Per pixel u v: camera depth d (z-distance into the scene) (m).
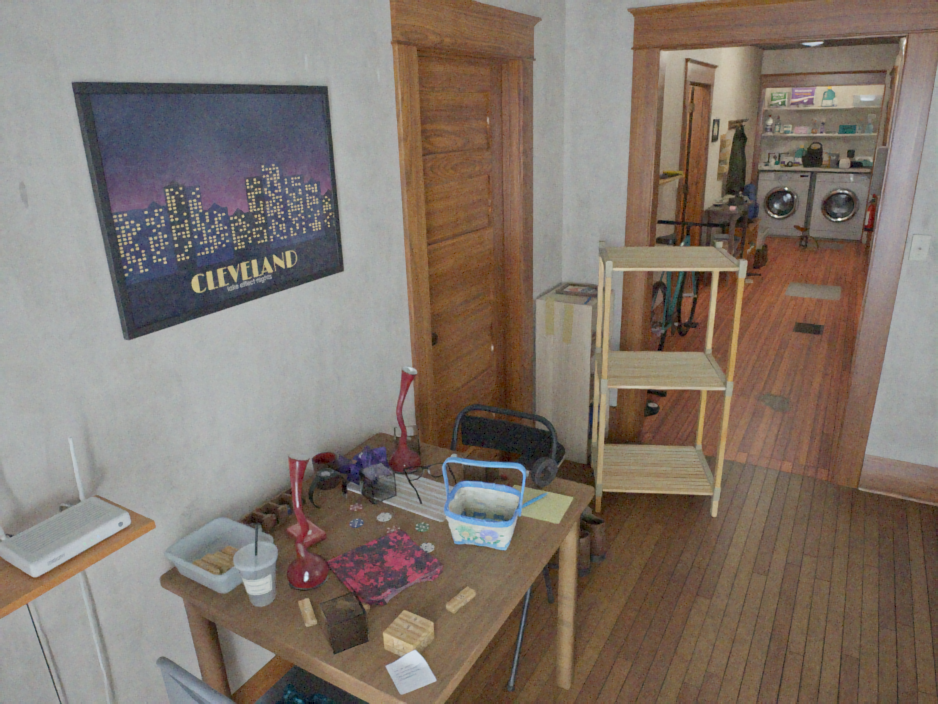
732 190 7.452
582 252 3.563
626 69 3.151
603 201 3.415
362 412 2.277
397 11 2.083
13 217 1.231
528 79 2.935
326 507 1.864
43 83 1.239
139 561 1.587
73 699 1.480
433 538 1.711
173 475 1.638
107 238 1.380
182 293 1.566
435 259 2.676
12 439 1.289
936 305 2.799
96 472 1.457
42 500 1.359
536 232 3.294
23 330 1.278
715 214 6.710
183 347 1.610
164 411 1.589
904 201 2.727
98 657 1.487
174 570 1.614
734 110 7.519
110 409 1.465
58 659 1.436
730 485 3.265
